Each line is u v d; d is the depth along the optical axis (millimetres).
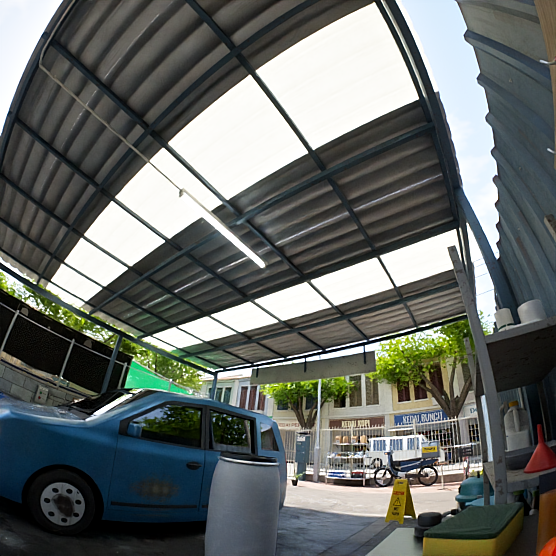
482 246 1674
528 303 869
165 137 1994
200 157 2191
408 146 1997
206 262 3340
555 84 337
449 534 238
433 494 4408
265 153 2137
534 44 350
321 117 1864
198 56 1485
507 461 590
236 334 5116
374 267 3302
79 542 1079
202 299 4068
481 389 1078
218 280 3644
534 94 490
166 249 3170
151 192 2458
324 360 5398
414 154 2076
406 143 1978
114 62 1429
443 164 2046
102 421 1728
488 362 587
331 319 4295
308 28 1342
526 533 225
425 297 3814
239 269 3432
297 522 2937
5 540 561
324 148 2081
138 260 3341
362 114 1819
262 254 3225
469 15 549
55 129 1787
